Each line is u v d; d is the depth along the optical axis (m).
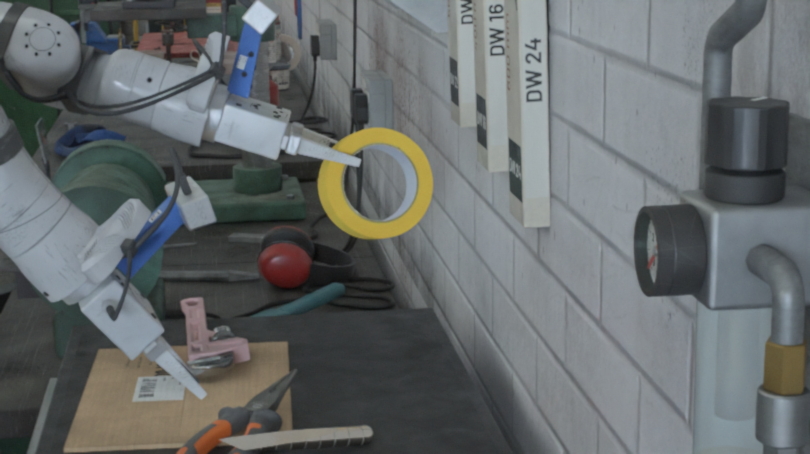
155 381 1.499
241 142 1.406
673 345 0.992
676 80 0.961
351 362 1.565
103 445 1.326
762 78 0.811
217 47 1.395
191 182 1.285
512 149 1.363
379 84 2.461
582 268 1.232
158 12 2.759
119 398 1.450
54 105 1.448
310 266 2.368
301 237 2.471
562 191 1.292
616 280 1.128
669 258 0.701
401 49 2.332
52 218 1.206
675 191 0.974
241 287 2.392
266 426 1.325
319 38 3.523
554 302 1.341
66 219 1.215
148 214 1.234
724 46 0.737
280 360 1.561
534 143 1.321
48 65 1.379
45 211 1.203
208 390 1.470
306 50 4.614
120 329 1.228
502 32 1.466
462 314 1.854
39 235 1.201
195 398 1.447
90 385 1.489
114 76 1.401
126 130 3.740
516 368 1.528
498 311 1.613
